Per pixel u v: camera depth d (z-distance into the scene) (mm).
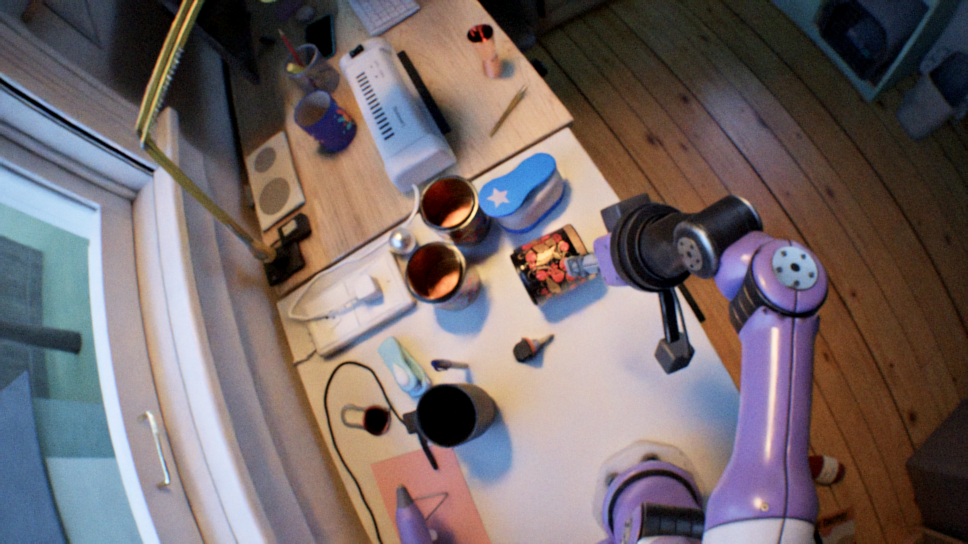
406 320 691
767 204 1329
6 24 304
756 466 169
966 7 861
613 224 356
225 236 749
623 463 521
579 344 622
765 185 1347
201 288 591
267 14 1051
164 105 714
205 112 868
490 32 727
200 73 914
